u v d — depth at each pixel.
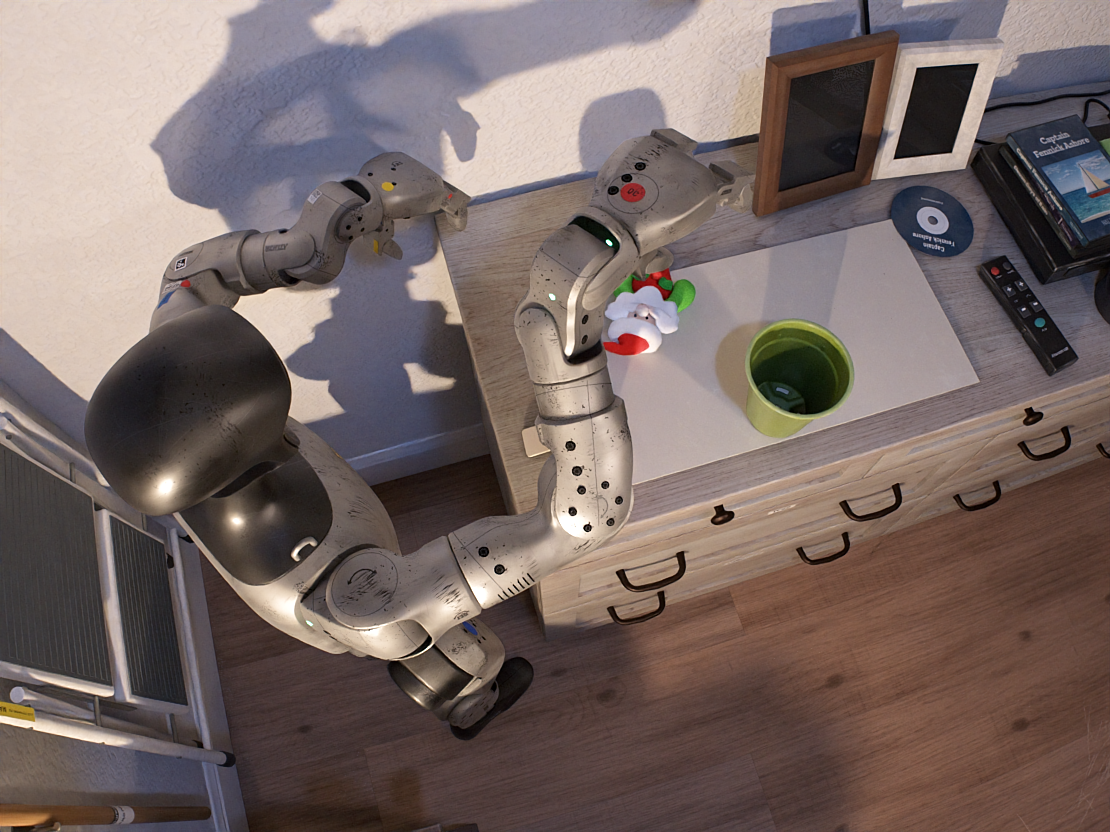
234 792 1.571
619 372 1.017
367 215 0.842
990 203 1.131
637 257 0.613
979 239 1.106
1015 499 1.862
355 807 1.602
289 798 1.605
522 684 1.682
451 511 1.848
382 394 1.543
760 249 1.093
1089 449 1.690
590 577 1.272
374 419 1.622
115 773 1.155
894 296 1.063
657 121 1.095
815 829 1.588
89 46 0.734
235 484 0.614
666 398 1.004
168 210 0.969
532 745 1.655
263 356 0.534
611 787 1.624
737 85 1.073
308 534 0.659
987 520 1.842
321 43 0.830
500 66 0.934
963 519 1.844
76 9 0.694
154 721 1.352
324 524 0.667
